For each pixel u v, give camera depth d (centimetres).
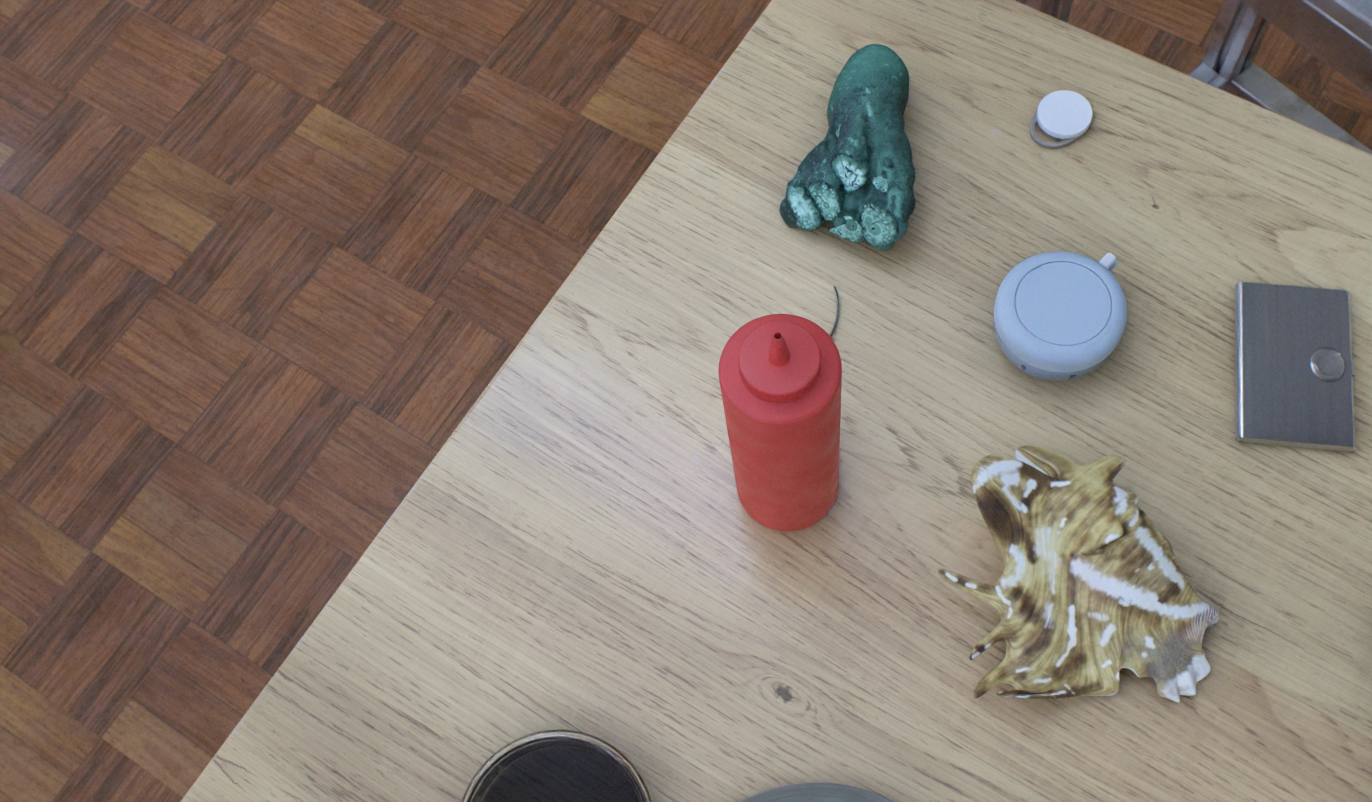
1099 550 71.9
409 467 164.6
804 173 84.0
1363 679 72.6
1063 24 89.4
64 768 154.7
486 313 171.5
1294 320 79.6
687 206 86.8
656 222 86.6
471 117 182.6
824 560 77.5
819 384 64.3
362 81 186.3
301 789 75.3
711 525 78.9
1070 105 86.2
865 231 82.3
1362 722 71.8
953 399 80.4
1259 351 79.1
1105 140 86.0
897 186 81.0
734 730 74.4
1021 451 76.1
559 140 180.0
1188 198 84.0
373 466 165.1
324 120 184.5
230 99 187.1
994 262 83.5
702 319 83.8
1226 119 85.8
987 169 85.9
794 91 89.3
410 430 166.4
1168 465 77.8
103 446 169.3
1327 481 76.7
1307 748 71.5
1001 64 88.7
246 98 186.9
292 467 166.0
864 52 85.6
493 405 82.9
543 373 83.4
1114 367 80.3
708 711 74.9
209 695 156.4
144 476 167.3
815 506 75.5
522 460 81.4
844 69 85.6
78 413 171.3
